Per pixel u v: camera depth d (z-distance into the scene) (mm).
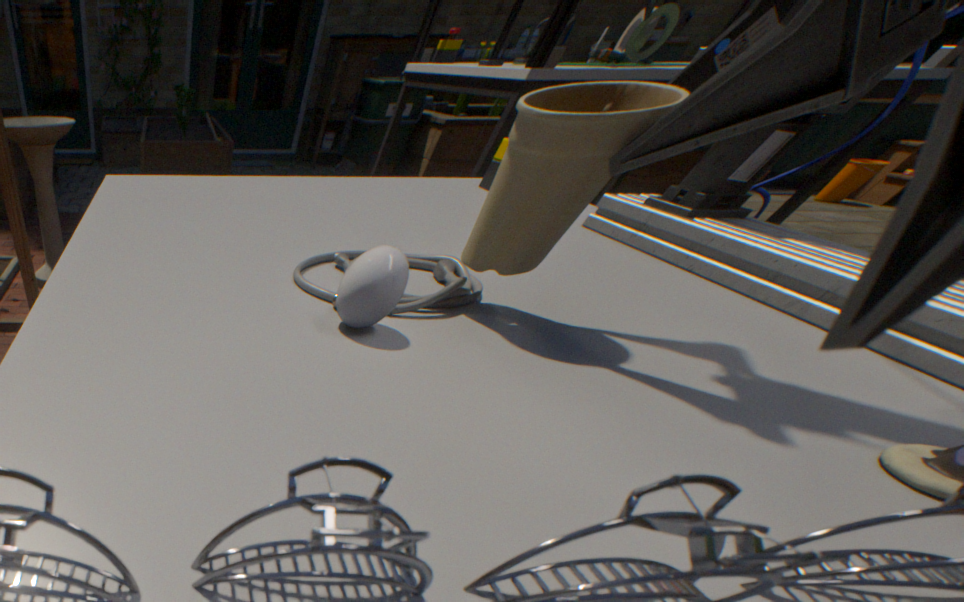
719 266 366
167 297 349
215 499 192
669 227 403
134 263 405
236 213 530
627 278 377
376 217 517
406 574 157
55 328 310
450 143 2807
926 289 86
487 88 1223
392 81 2768
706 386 256
